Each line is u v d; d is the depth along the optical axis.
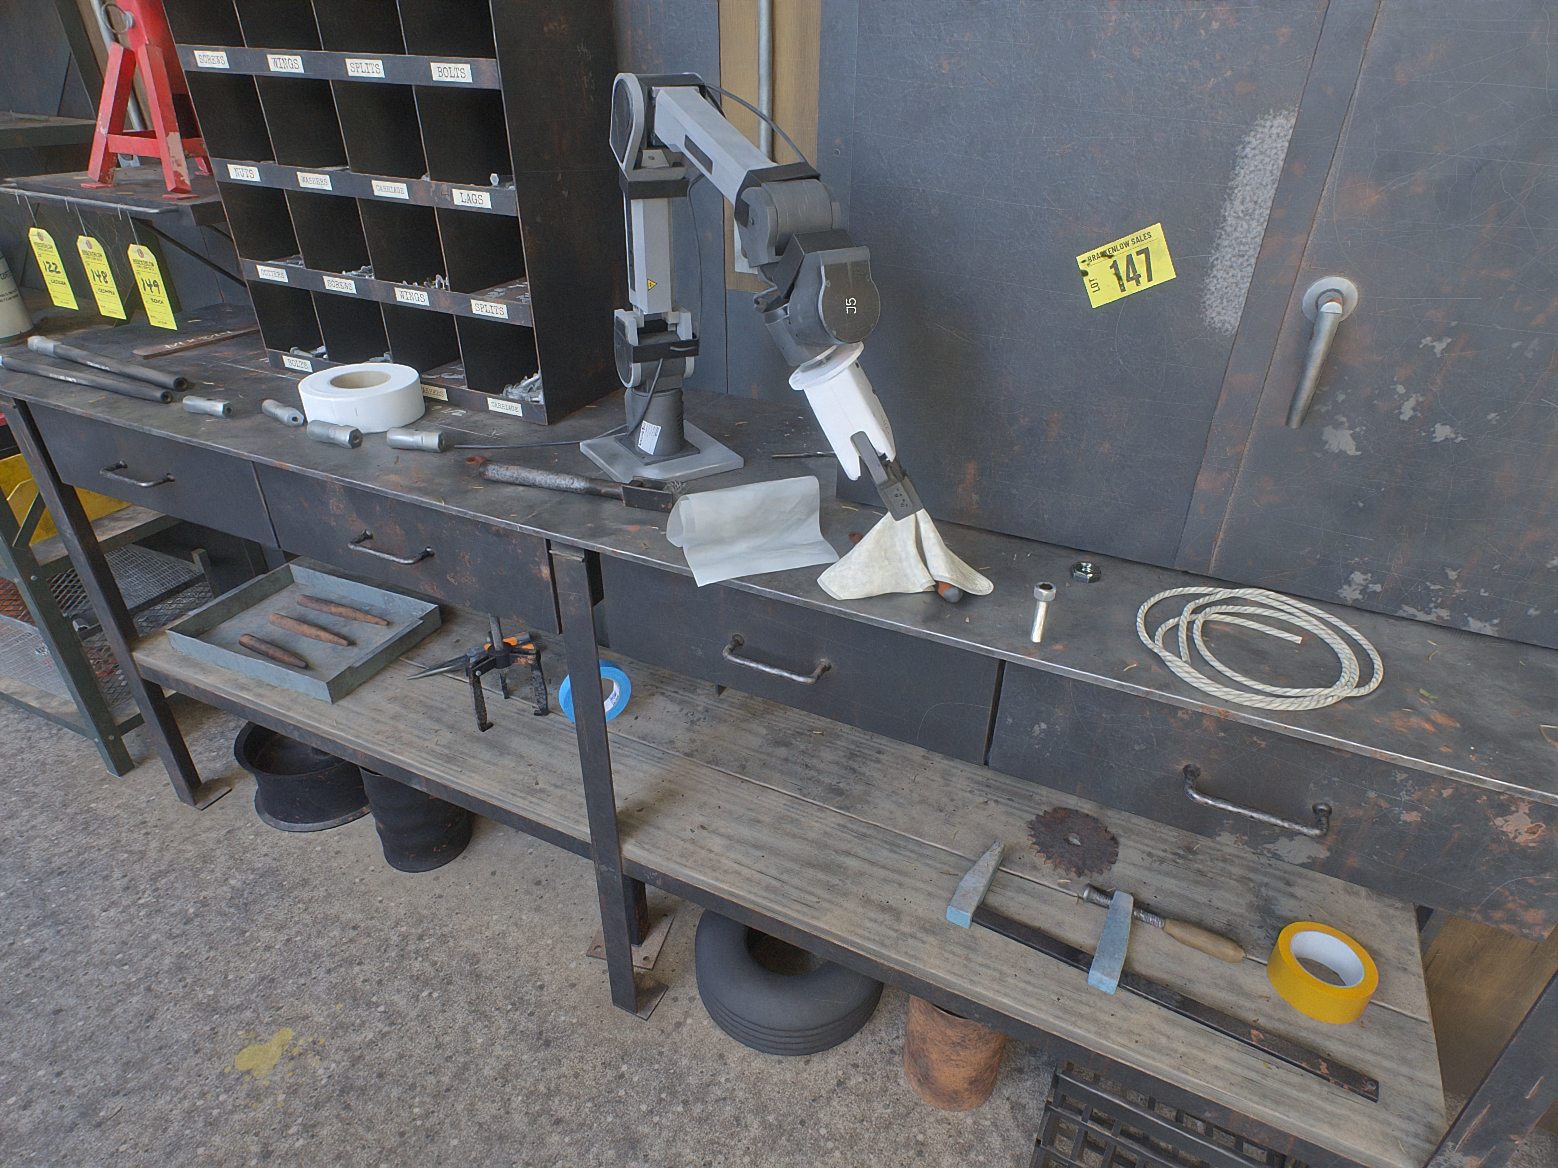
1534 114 0.690
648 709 1.635
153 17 1.392
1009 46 0.812
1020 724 0.945
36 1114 1.427
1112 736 0.905
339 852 1.867
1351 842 0.845
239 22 1.217
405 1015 1.563
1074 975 1.184
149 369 1.425
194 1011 1.570
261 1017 1.560
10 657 2.108
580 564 1.109
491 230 1.315
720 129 0.856
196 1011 1.570
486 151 1.274
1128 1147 1.196
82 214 1.821
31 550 1.785
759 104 1.194
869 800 1.447
